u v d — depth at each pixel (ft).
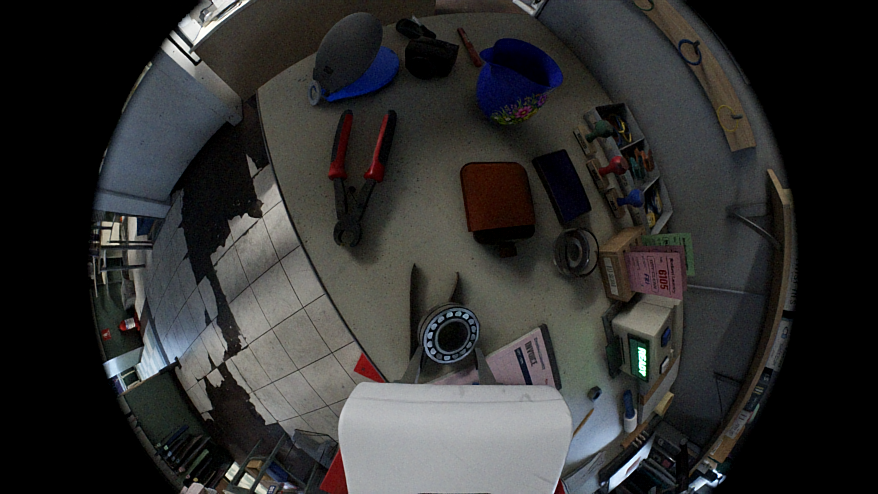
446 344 0.887
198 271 3.055
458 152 0.910
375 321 0.887
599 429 1.157
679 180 0.873
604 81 0.989
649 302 0.907
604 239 1.043
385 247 0.883
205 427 2.836
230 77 1.706
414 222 0.896
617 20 0.426
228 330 3.267
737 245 0.461
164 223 2.611
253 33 1.167
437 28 0.858
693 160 0.662
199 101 1.468
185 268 2.929
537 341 0.970
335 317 3.660
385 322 0.893
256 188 3.298
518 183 0.834
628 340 0.903
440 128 0.894
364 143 0.850
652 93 0.680
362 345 0.882
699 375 0.915
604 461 1.241
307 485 2.617
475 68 0.904
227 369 3.233
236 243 3.266
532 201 0.910
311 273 3.571
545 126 0.969
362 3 1.987
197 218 2.997
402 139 0.873
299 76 0.762
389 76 0.787
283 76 0.742
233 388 3.246
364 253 0.872
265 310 3.428
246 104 3.026
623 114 1.011
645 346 0.762
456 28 0.875
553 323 1.007
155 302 2.506
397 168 0.876
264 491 3.130
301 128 0.797
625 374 1.148
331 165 0.771
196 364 2.963
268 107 0.748
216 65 1.123
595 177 0.987
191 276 2.988
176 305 2.828
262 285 3.408
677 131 0.676
